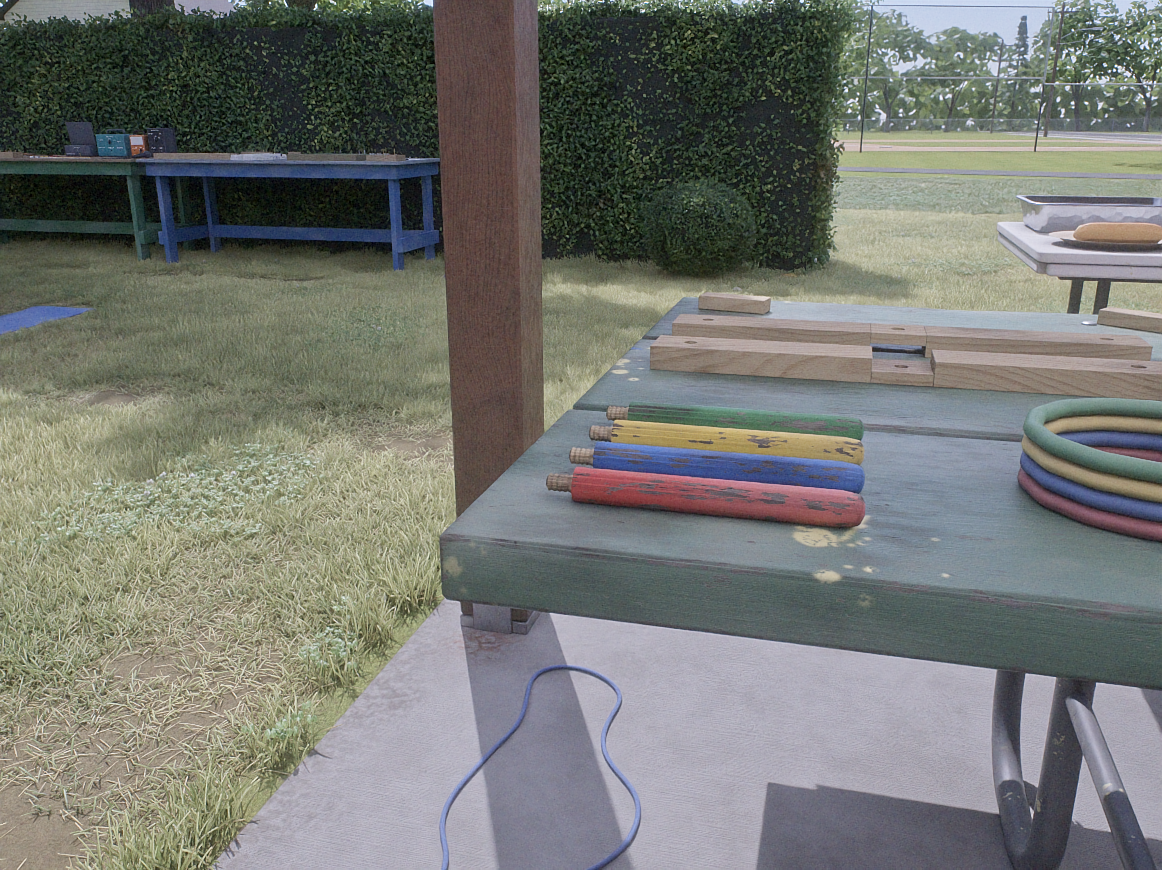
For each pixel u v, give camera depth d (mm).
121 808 1430
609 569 462
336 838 1358
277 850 1336
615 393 732
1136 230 1785
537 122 1721
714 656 1823
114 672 1763
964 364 739
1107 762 974
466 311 1730
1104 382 717
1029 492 524
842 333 855
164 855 1259
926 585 427
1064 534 480
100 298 5443
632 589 462
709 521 495
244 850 1336
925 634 431
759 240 6521
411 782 1474
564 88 6539
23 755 1550
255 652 1845
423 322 4679
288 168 6377
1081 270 1764
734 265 6065
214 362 3934
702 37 6240
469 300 1722
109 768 1509
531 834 1365
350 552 2282
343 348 4206
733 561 450
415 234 6627
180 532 2324
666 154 6513
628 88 6431
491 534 480
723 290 5595
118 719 1644
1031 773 1494
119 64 7264
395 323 4757
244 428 3126
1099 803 1428
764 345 799
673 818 1397
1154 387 709
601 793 1449
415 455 2958
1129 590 422
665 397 721
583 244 6840
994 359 751
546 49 6457
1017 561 450
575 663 1799
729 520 497
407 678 1751
